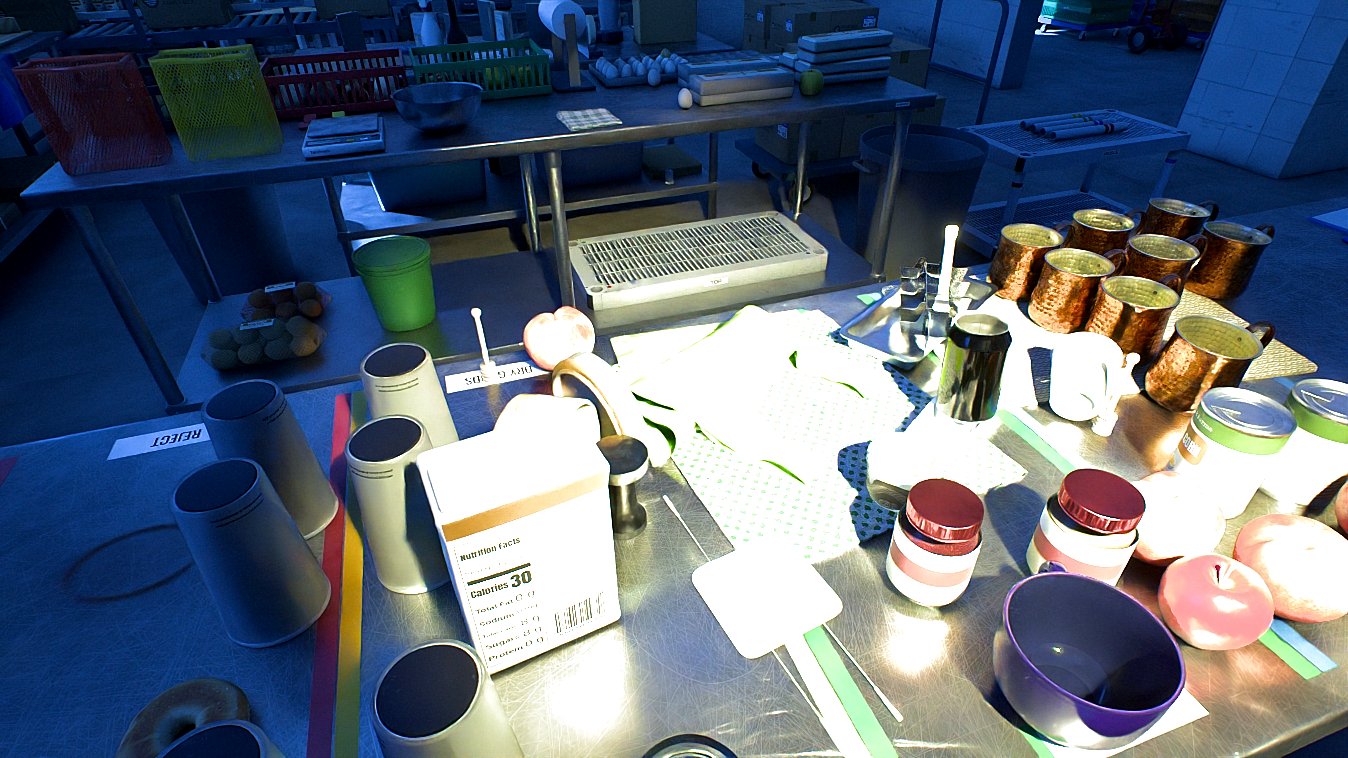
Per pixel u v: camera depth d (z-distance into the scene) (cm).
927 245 281.7
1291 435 71.7
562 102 214.9
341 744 54.7
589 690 58.1
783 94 214.9
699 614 64.0
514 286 253.7
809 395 90.3
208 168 168.7
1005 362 75.8
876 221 284.5
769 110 204.0
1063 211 341.8
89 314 292.3
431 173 309.9
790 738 54.6
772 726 55.4
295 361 215.5
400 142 183.7
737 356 90.7
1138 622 54.4
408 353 72.1
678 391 85.8
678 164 348.6
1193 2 689.4
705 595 65.2
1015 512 73.7
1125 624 55.4
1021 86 586.1
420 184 311.3
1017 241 111.6
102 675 59.9
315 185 415.4
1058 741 51.8
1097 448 81.7
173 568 69.2
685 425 81.5
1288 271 117.2
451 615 64.3
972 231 322.6
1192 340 88.3
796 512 73.6
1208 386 82.5
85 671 60.2
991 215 337.9
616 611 62.3
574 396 77.6
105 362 262.3
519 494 49.8
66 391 247.4
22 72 152.6
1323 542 60.2
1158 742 54.0
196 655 61.3
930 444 72.4
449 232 356.1
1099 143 297.7
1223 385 82.1
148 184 162.8
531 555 53.2
